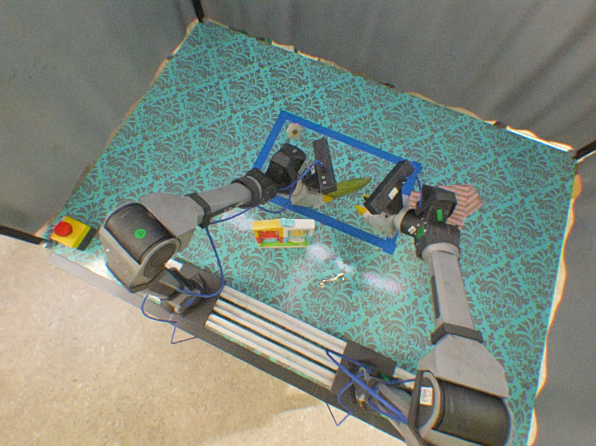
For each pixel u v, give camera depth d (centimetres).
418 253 50.9
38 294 162.9
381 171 92.3
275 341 77.3
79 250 84.0
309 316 79.3
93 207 87.9
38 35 64.8
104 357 153.8
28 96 67.2
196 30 108.8
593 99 78.9
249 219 87.2
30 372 151.4
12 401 147.4
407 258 84.2
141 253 37.2
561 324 76.0
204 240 85.2
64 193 86.9
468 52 81.5
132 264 37.9
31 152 74.0
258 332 77.9
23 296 162.5
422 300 80.8
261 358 76.3
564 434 64.9
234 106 99.0
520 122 94.1
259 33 106.6
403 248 85.1
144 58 95.2
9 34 60.6
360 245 85.2
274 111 98.6
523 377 75.3
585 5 63.0
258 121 97.4
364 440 143.9
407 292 81.4
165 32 98.5
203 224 46.5
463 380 33.4
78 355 154.0
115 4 79.0
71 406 147.0
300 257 84.0
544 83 81.7
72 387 149.5
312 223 67.8
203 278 78.4
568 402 66.3
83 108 82.8
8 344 155.2
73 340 156.1
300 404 148.2
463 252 84.9
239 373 152.1
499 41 76.3
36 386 149.5
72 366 152.4
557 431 66.6
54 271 166.7
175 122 97.0
